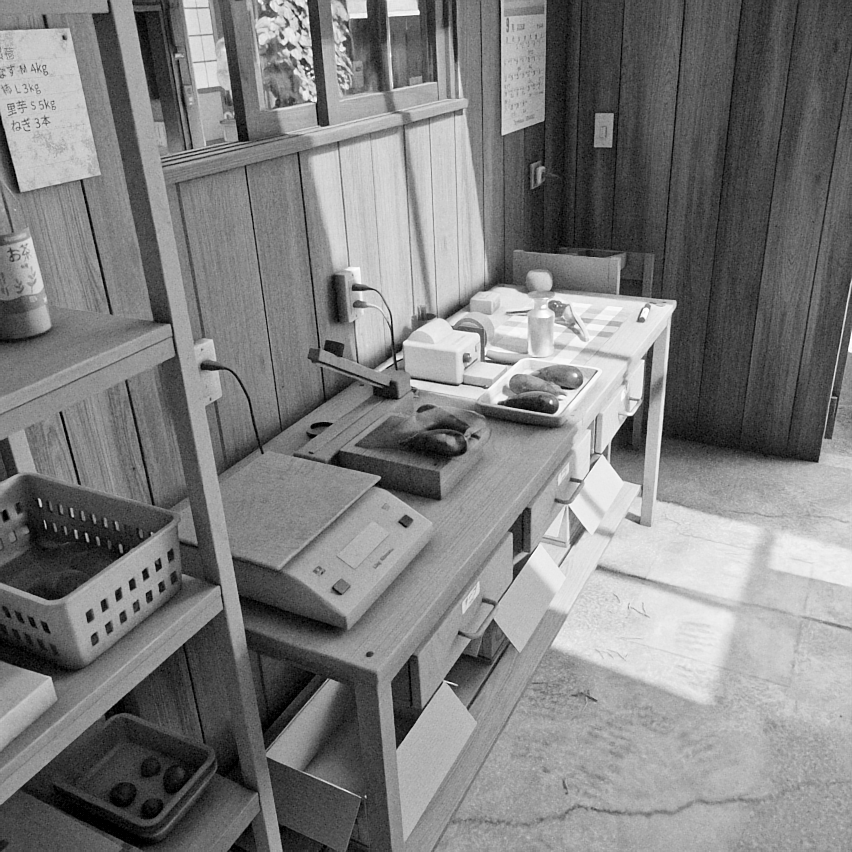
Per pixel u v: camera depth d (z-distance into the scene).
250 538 1.317
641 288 3.297
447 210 2.451
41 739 0.906
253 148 1.654
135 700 1.551
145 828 1.187
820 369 3.110
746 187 2.971
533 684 2.256
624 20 2.940
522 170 2.894
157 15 5.154
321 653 1.223
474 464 1.704
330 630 1.267
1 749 0.887
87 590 0.967
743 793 1.919
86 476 1.434
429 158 2.305
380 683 1.217
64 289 1.333
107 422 1.455
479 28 2.438
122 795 1.253
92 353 0.892
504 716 1.947
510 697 2.000
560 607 2.290
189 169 1.500
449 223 2.476
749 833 1.826
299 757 1.808
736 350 3.226
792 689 2.199
